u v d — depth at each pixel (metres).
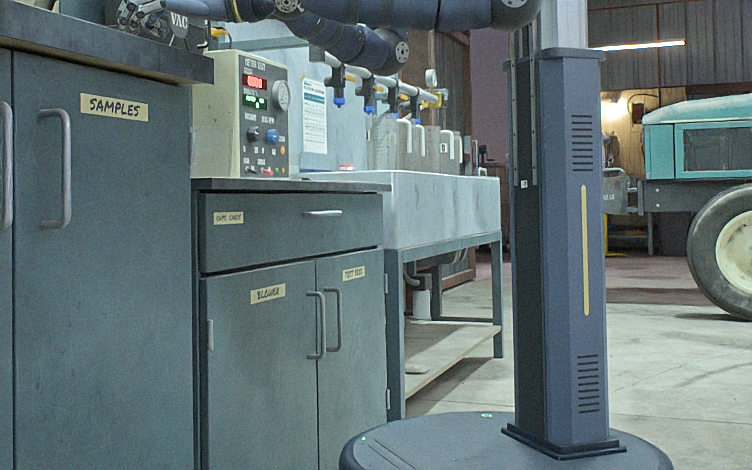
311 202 1.771
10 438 0.920
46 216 0.980
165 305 1.198
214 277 1.403
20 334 0.937
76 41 0.986
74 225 1.025
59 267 0.998
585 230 1.359
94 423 1.049
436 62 6.229
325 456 1.803
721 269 4.454
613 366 3.331
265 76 2.159
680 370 3.235
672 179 5.001
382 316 2.162
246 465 1.484
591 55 1.373
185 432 1.237
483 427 1.517
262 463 1.539
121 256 1.108
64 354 1.002
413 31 4.927
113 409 1.085
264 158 2.141
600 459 1.322
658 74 10.081
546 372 1.366
